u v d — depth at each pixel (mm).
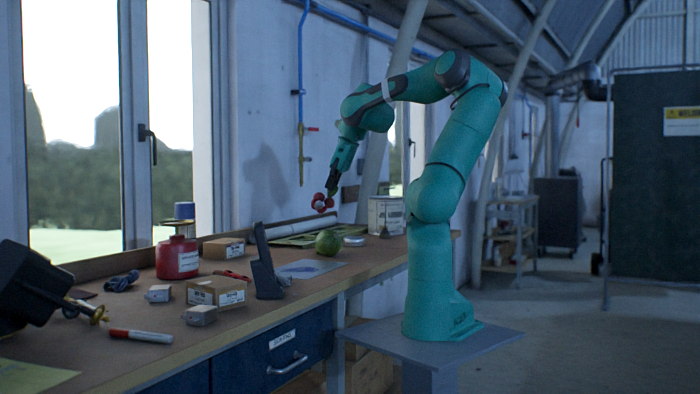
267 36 2485
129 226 1906
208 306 1211
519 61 4903
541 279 5533
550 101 6726
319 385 2013
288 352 1395
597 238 8108
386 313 3688
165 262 1589
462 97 1404
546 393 2930
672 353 3500
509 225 5853
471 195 5452
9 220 1488
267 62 2488
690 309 4467
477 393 2933
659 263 4379
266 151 2492
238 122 2318
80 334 1120
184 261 1599
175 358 1019
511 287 5213
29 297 1063
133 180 1915
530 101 8144
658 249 4379
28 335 1116
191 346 1055
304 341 1460
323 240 1911
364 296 3393
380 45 3538
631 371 3217
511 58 5815
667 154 4325
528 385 3031
